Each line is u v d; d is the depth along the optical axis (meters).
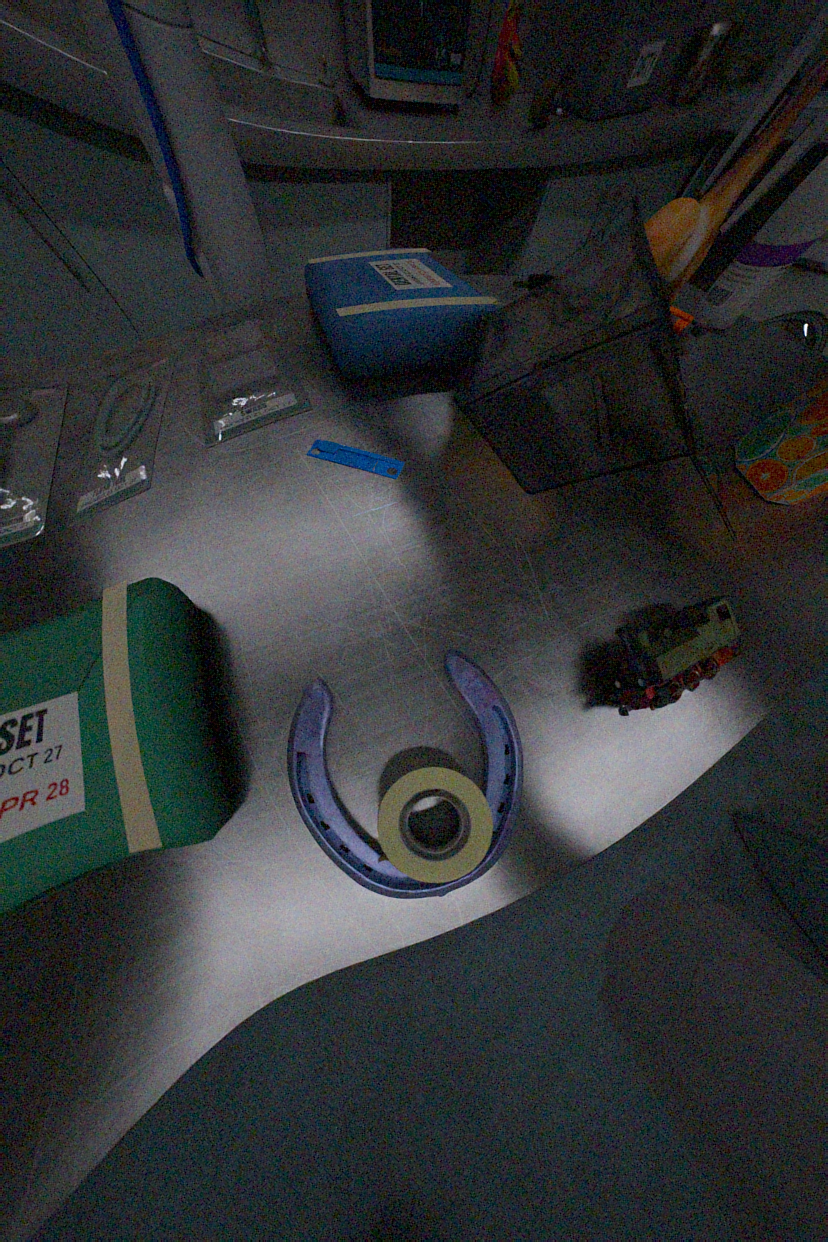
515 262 1.295
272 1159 0.623
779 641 0.209
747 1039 0.093
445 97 0.921
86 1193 0.618
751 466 0.264
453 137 0.854
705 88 1.063
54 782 0.109
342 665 0.186
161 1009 0.117
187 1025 0.116
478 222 1.365
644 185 1.136
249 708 0.174
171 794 0.117
